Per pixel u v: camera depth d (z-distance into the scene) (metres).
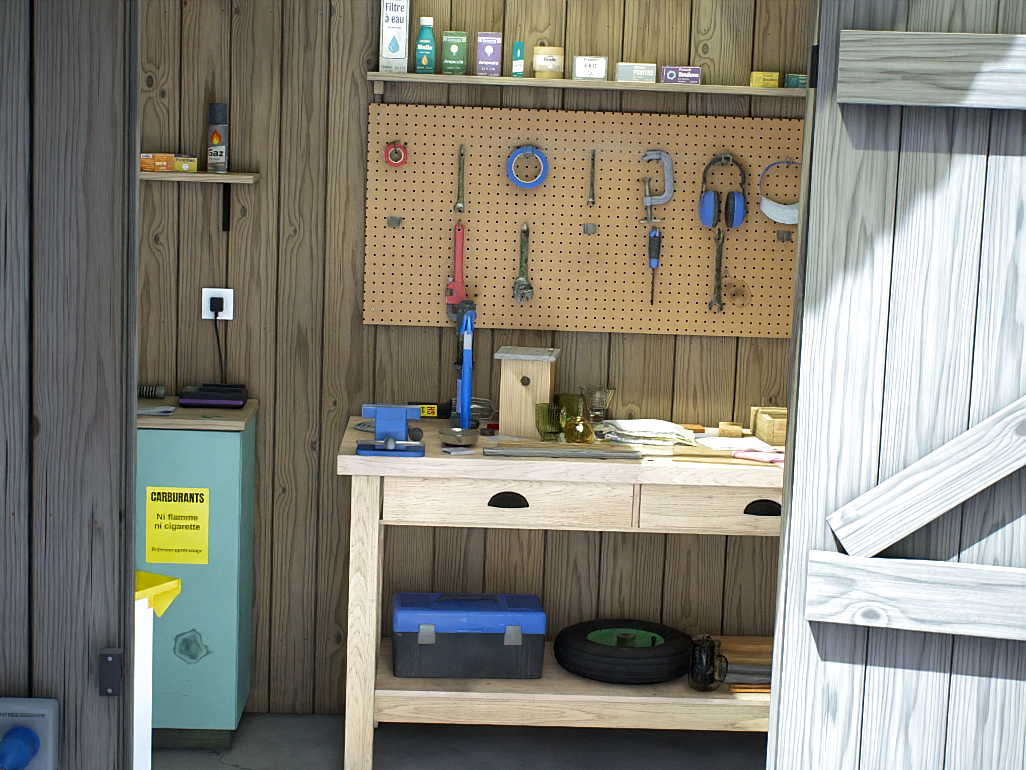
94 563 2.769
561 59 5.052
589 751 5.165
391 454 4.677
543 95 5.170
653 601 5.378
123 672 2.791
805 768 2.795
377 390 5.270
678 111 5.188
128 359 2.775
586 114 5.157
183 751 5.043
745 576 5.377
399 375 5.266
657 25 5.153
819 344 2.712
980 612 2.686
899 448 2.705
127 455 2.795
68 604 2.776
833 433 2.724
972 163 2.632
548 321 5.233
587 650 4.957
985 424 2.653
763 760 5.145
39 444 2.742
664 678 4.949
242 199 5.183
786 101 5.194
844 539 2.718
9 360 2.724
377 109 5.137
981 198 2.636
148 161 5.000
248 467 5.107
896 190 2.663
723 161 5.184
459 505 4.763
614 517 4.780
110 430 2.742
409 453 4.679
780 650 2.845
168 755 5.008
